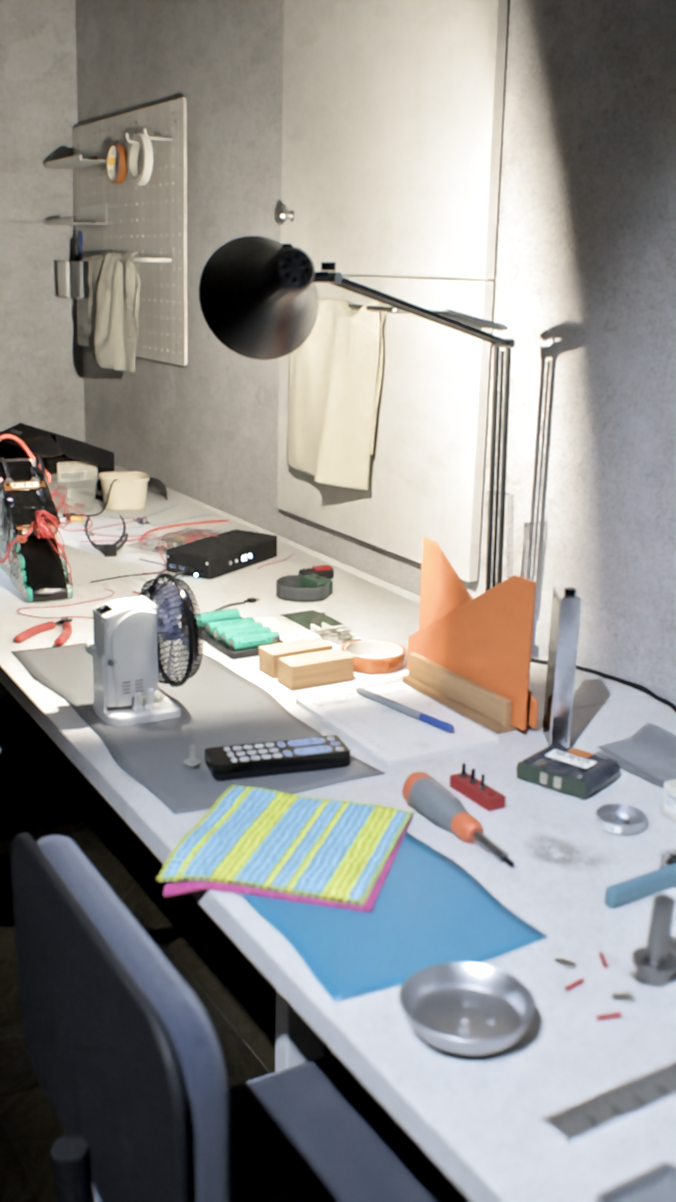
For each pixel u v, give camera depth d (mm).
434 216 1759
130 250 2819
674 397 1423
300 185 2089
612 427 1520
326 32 1957
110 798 1218
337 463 1983
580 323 1549
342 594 1938
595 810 1180
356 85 1898
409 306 1369
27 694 1458
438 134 1727
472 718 1408
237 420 2465
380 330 1898
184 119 2482
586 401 1556
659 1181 685
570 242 1546
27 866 932
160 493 2747
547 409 1625
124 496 2532
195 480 2687
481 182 1655
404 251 1837
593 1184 688
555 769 1224
